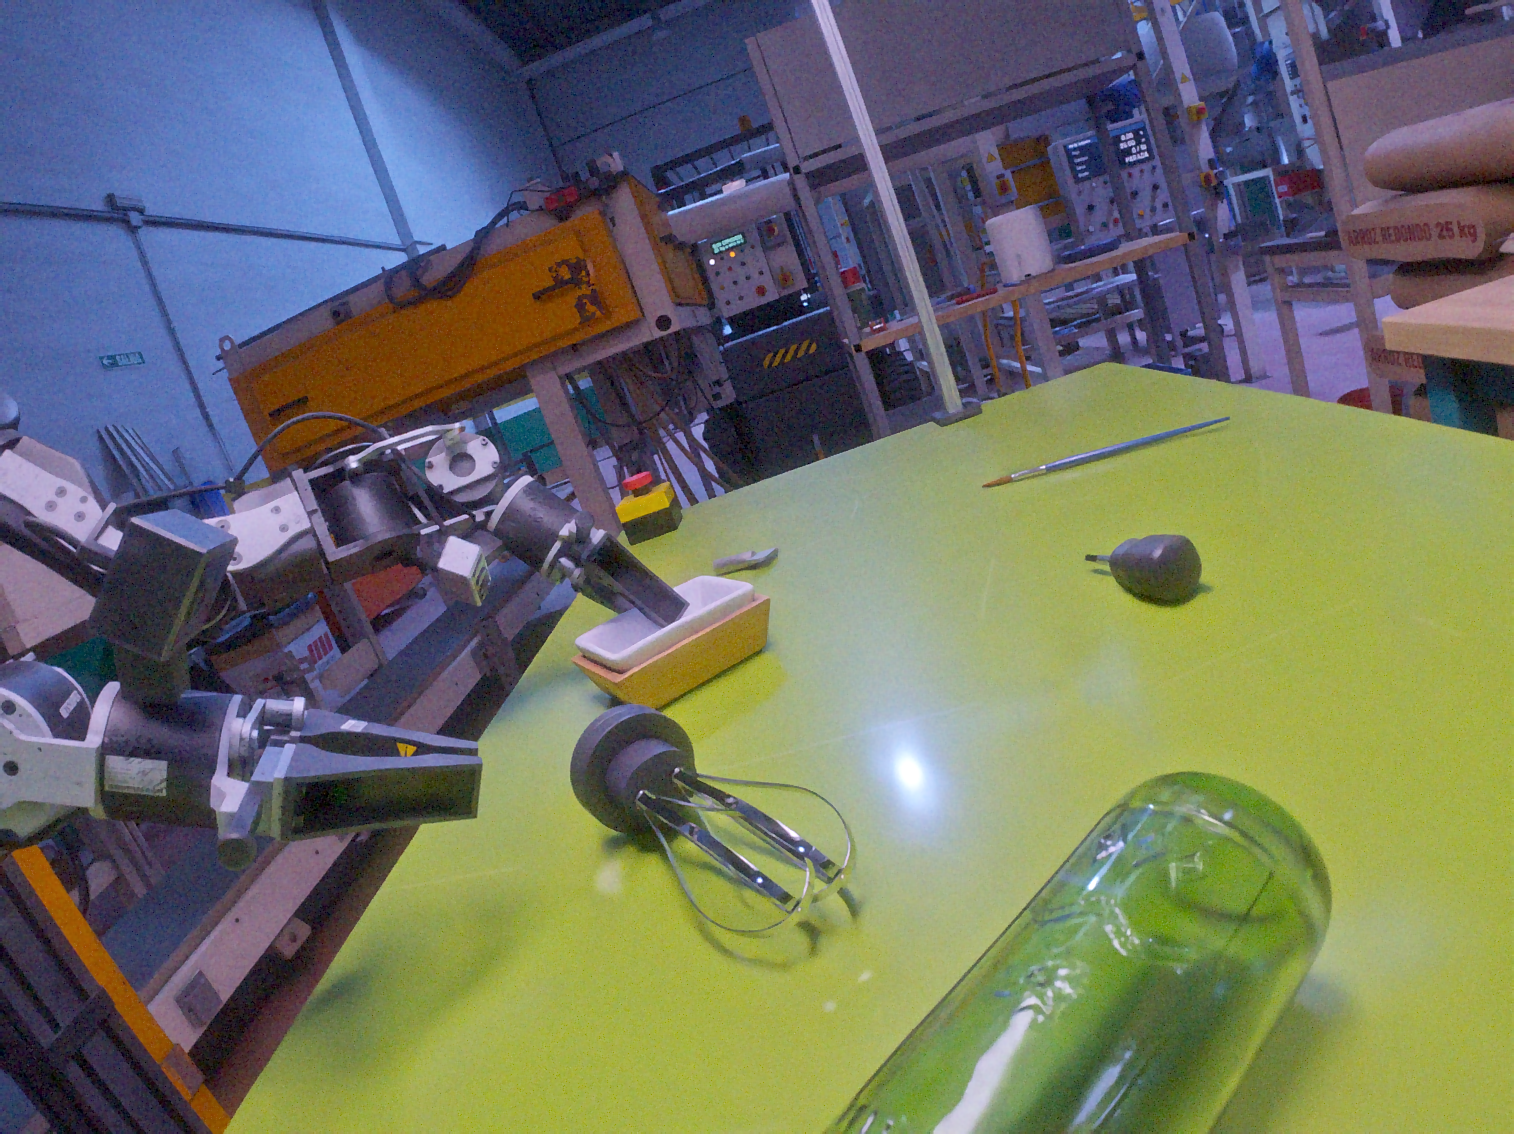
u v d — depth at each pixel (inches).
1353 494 19.22
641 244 122.42
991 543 25.58
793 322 182.08
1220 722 13.39
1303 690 13.23
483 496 24.80
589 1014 12.30
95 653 159.42
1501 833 8.87
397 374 124.40
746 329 209.14
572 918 14.90
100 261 188.52
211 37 259.37
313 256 294.74
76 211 181.38
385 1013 13.84
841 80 41.08
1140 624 17.53
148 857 77.74
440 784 14.19
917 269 43.60
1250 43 284.27
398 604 264.66
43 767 10.97
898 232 43.28
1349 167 77.20
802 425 188.73
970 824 13.51
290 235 280.69
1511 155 45.36
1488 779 9.72
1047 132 167.53
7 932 17.25
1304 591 16.09
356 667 122.39
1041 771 14.12
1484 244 49.25
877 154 42.06
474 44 600.70
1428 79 73.87
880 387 204.68
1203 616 16.80
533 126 699.20
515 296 120.49
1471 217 49.45
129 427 186.48
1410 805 9.99
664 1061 10.91
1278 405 27.89
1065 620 19.03
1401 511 17.45
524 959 14.17
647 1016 11.87
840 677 20.61
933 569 25.30
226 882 70.28
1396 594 14.60
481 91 581.78
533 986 13.37
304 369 124.73
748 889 14.00
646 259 123.01
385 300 126.17
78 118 189.00
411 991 14.25
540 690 27.77
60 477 20.35
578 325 121.32
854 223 267.44
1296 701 13.05
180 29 241.90
